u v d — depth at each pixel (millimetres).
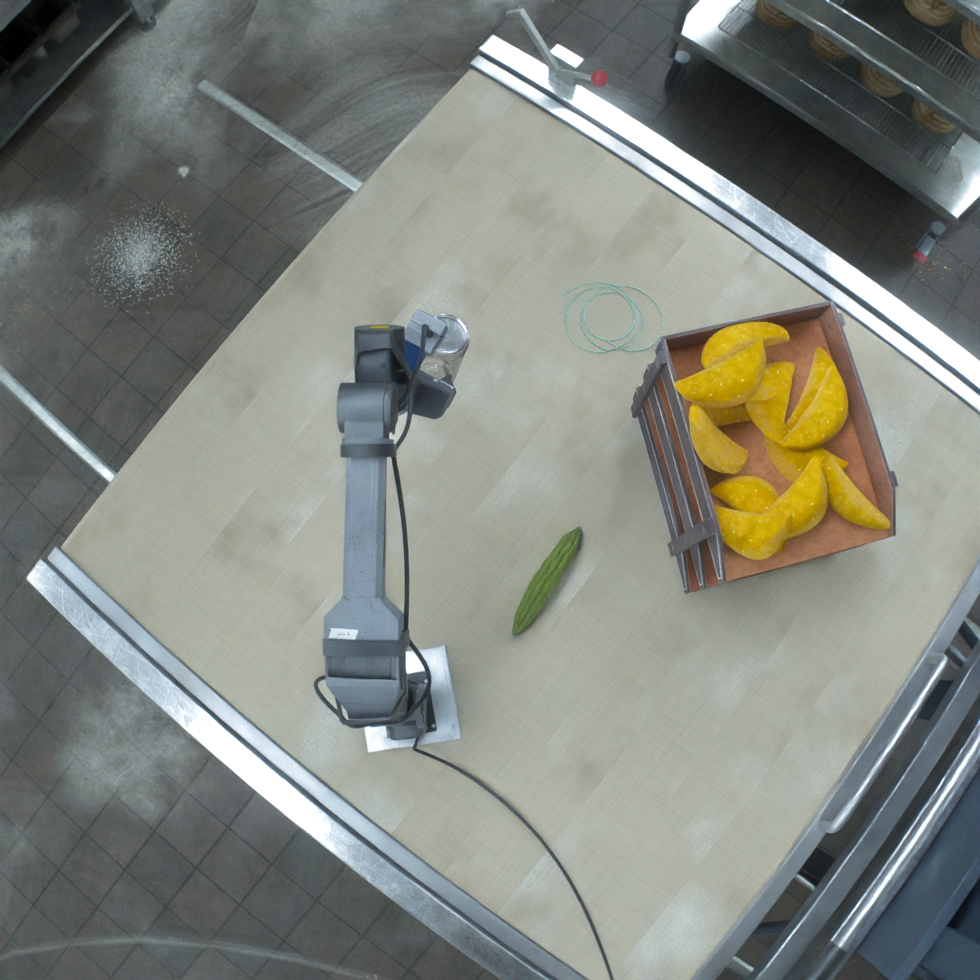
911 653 1321
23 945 2041
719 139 2506
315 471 1395
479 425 1407
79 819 2122
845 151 2497
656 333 1436
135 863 2099
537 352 1431
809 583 1347
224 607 1352
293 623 1346
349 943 2056
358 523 897
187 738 2169
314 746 1306
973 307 2389
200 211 2480
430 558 1364
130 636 1337
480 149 1512
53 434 2345
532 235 1475
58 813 2125
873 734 1277
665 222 1478
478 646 1335
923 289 2401
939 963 1037
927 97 1891
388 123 2530
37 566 1352
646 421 1344
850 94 2237
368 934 2061
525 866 1265
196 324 2405
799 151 2497
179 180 2504
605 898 1252
